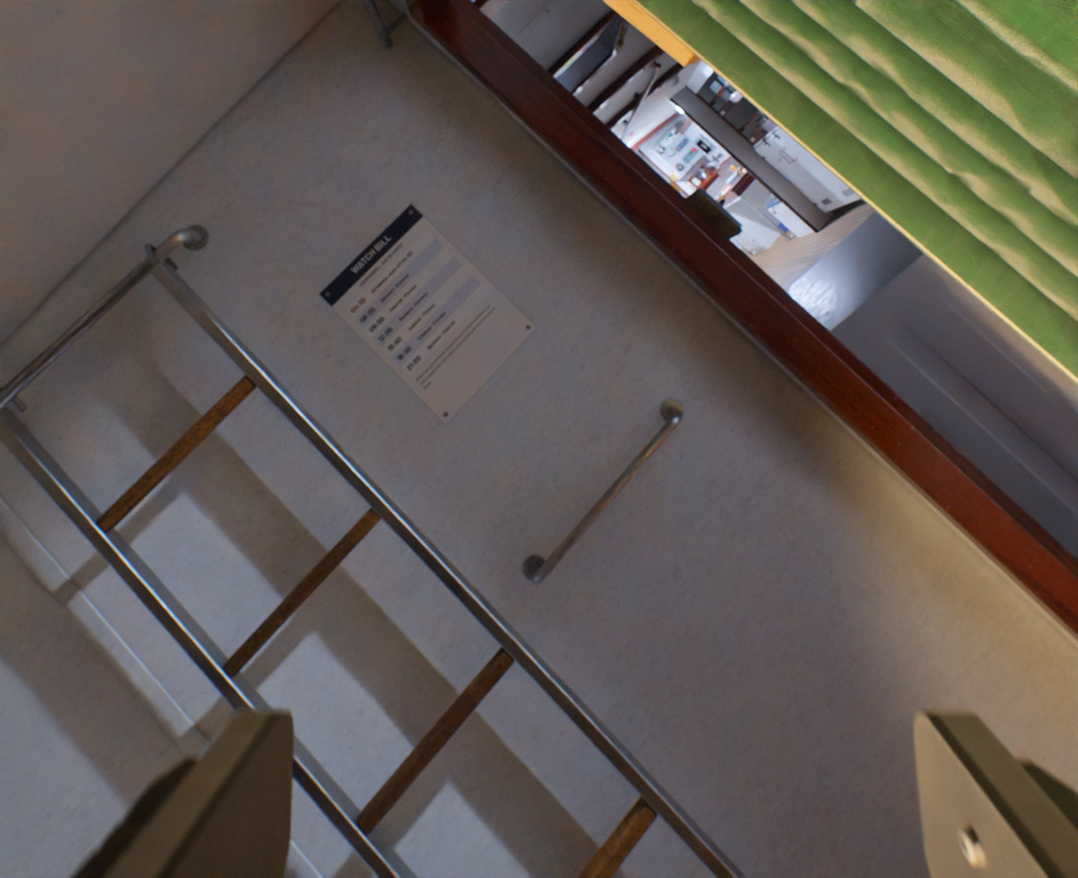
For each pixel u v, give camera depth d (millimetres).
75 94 947
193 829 79
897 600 1143
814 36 252
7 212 990
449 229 1247
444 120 1288
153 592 1022
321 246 1233
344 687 1091
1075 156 202
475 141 1282
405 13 1303
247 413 1171
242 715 99
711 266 1147
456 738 1082
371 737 1078
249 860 89
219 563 1122
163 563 1120
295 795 1059
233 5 1089
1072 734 1110
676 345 1217
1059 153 203
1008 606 1146
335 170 1262
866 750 1096
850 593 1143
